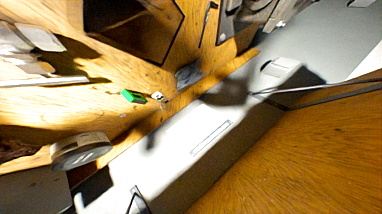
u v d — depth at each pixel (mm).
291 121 226
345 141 111
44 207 165
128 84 187
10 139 126
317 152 123
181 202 228
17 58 80
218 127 301
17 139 140
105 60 134
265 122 288
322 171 102
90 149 185
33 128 142
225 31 238
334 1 563
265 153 194
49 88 120
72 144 182
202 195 225
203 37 217
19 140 134
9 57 76
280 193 113
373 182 74
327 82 321
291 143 167
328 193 85
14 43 74
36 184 181
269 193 122
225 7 184
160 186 251
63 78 109
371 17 445
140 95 208
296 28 493
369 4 474
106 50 127
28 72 88
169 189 244
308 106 229
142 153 300
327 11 524
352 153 97
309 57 385
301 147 146
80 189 277
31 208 157
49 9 82
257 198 127
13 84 90
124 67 158
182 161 272
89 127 207
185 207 223
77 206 258
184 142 295
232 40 305
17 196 158
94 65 131
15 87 93
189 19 166
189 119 330
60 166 168
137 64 167
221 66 400
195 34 197
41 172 198
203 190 233
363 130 108
